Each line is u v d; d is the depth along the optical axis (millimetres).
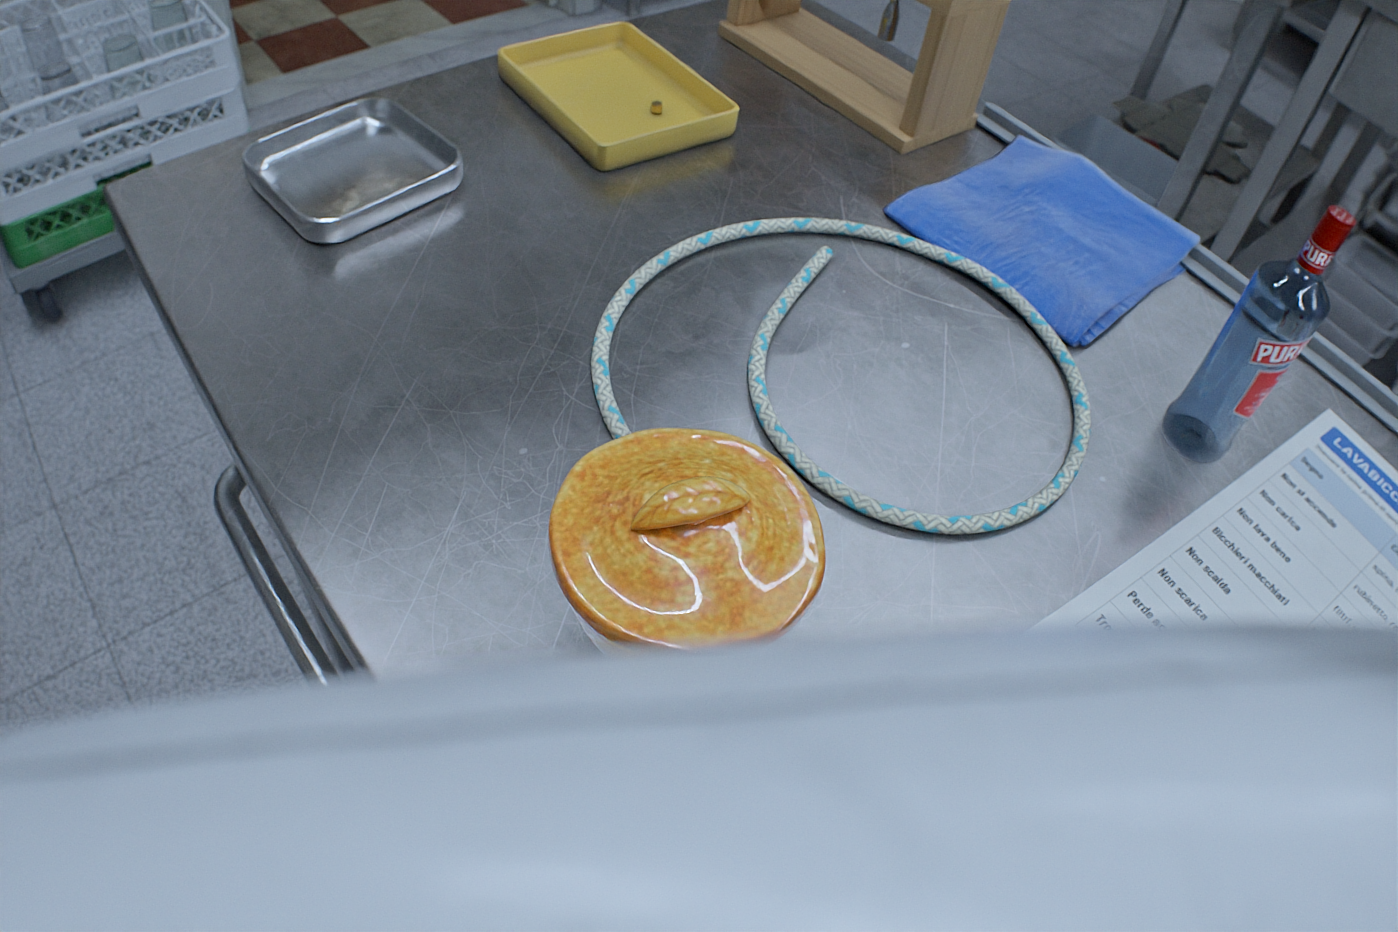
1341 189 1982
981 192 608
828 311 521
